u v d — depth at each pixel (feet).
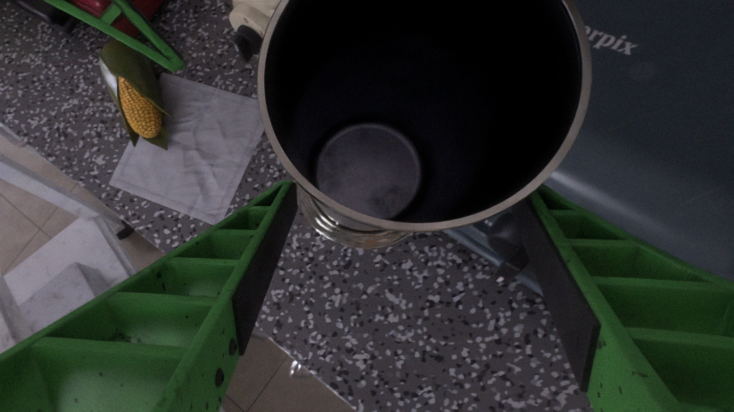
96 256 4.573
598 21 0.806
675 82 0.756
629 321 0.317
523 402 1.567
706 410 0.226
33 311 4.200
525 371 1.587
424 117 0.705
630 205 0.752
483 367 1.617
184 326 0.339
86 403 0.317
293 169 0.428
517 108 0.510
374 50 0.610
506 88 0.526
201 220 1.998
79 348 0.298
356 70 0.645
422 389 1.643
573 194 0.794
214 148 2.066
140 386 0.298
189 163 2.077
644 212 0.746
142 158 2.140
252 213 0.464
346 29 0.558
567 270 0.330
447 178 0.666
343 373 1.715
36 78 2.403
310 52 0.550
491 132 0.561
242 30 1.859
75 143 2.250
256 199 0.484
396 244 1.783
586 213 0.395
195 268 0.379
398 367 1.677
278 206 0.463
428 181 0.743
